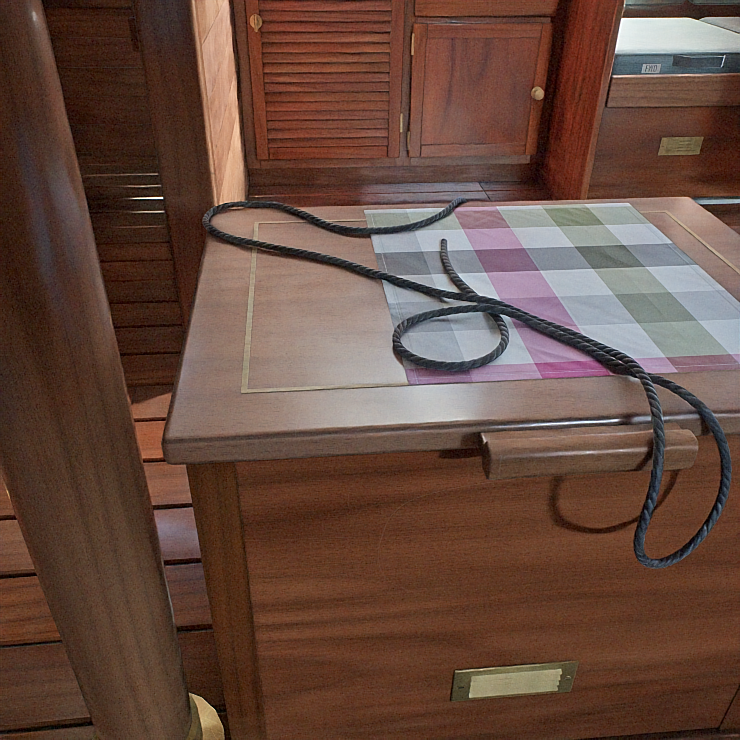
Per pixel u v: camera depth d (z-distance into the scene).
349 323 0.564
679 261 0.666
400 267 0.648
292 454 0.457
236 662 0.594
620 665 0.656
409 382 0.496
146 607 0.580
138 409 1.251
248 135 2.061
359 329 0.557
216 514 0.499
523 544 0.551
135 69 2.346
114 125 2.396
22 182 0.376
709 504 0.547
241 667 0.598
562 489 0.522
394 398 0.481
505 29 1.955
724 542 0.573
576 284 0.624
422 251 0.678
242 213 0.753
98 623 0.559
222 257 0.663
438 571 0.559
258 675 0.607
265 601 0.558
